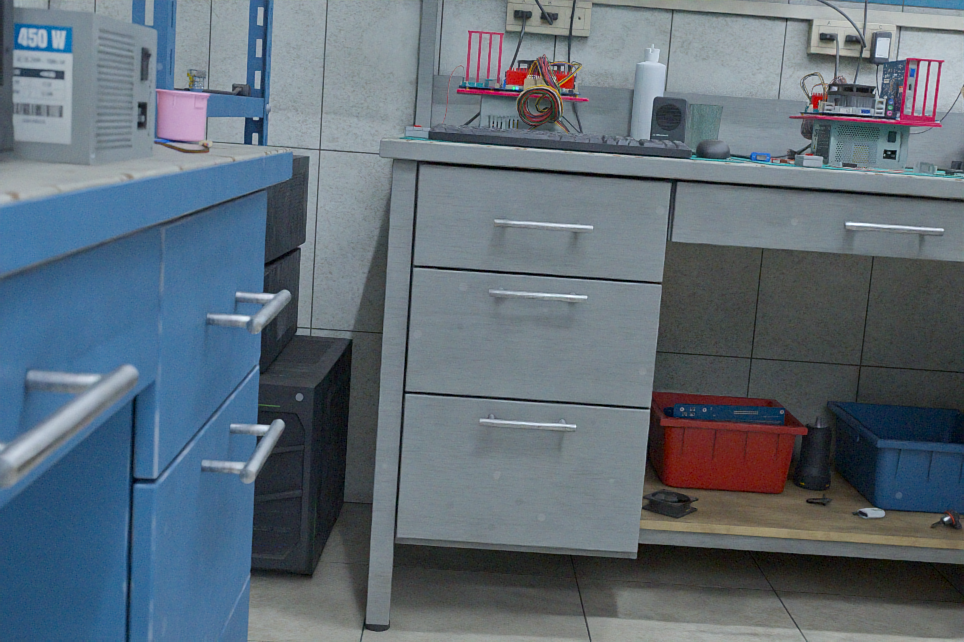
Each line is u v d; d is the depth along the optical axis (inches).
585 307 83.84
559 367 84.45
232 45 109.36
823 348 114.06
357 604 92.03
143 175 27.52
